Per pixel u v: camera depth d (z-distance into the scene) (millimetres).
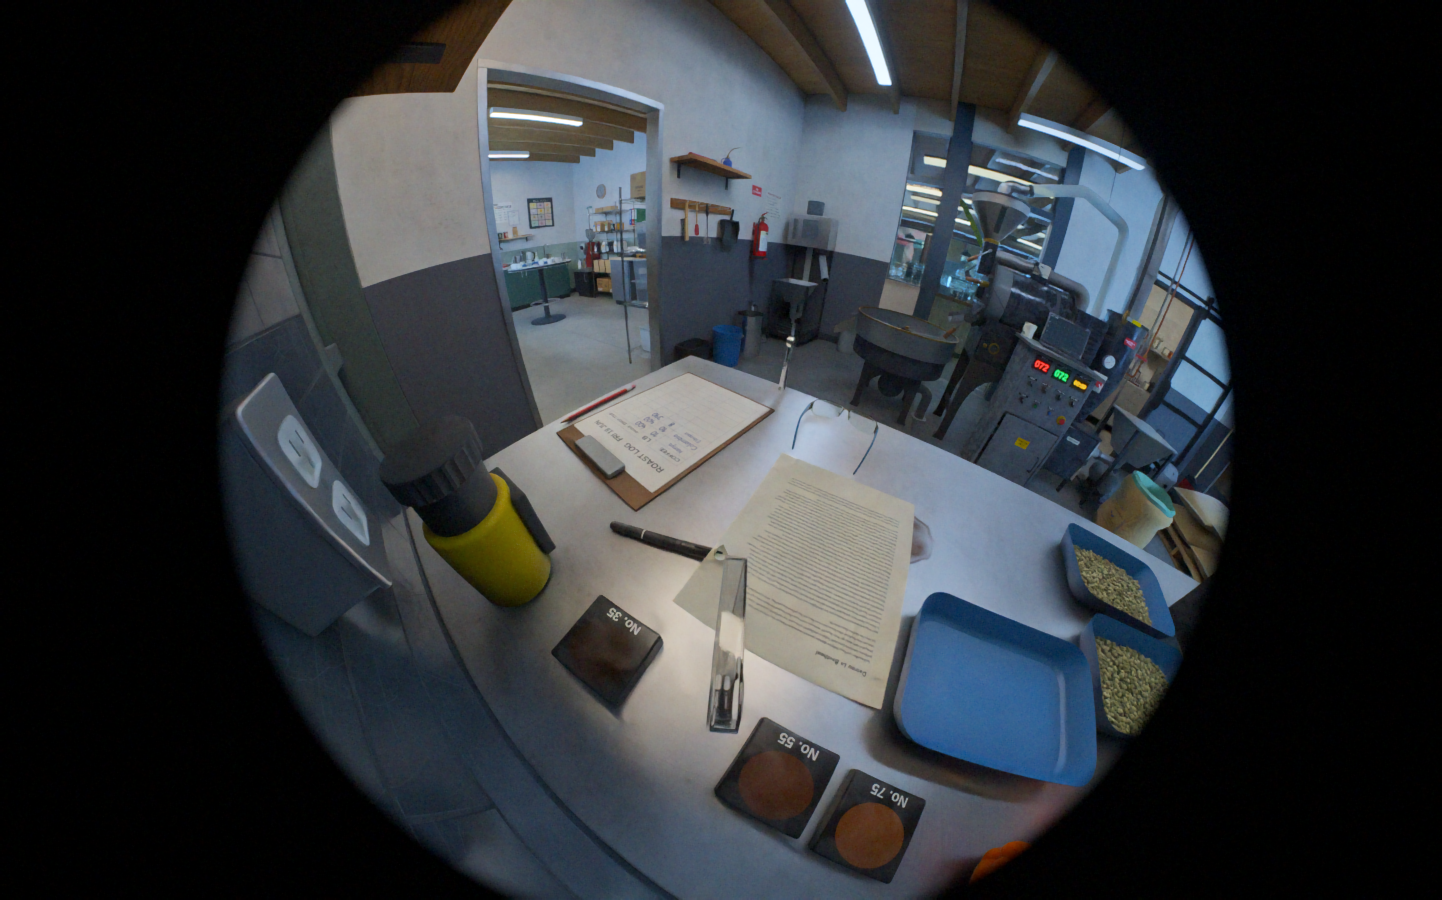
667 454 426
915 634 208
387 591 138
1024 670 177
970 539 323
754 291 3215
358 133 327
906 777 130
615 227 4378
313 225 333
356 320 599
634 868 82
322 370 173
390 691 74
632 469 396
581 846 78
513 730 144
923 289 2791
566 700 175
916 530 339
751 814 112
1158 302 1694
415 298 842
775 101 1960
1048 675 164
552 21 541
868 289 3187
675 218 1871
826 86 1720
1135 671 115
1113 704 104
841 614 254
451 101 522
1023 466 1455
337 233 417
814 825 110
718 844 101
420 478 131
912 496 389
